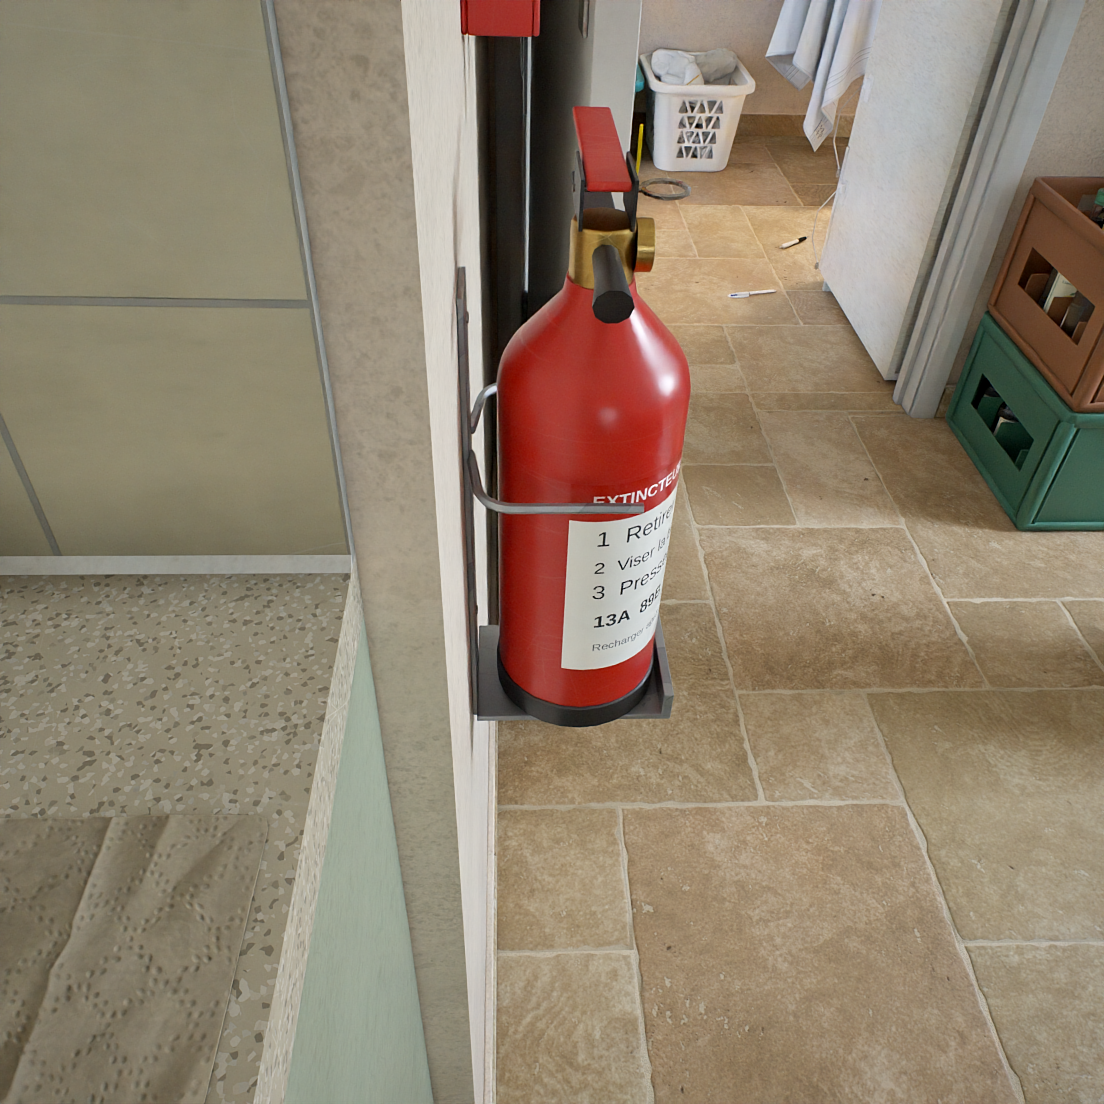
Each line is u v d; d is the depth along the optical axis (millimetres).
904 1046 1086
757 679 1503
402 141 246
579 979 1131
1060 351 1670
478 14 540
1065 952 1177
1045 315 1716
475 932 728
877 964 1157
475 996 724
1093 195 1804
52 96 227
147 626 305
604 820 1298
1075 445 1679
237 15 217
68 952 223
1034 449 1751
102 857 242
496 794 1233
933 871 1256
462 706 521
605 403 477
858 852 1273
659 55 3168
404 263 268
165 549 322
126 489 305
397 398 297
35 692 283
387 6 226
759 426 2068
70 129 232
